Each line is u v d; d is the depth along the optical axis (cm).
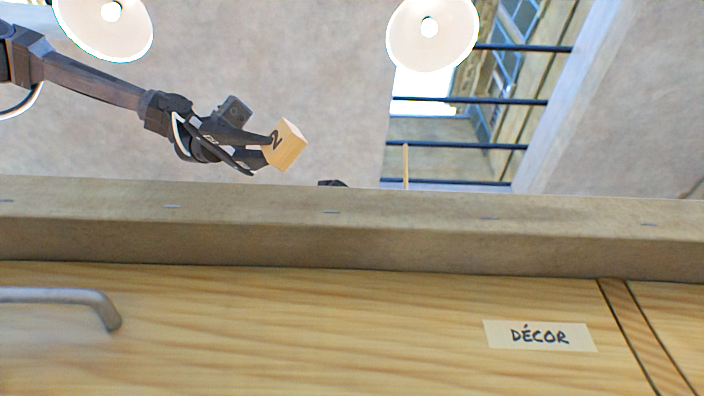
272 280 31.5
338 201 31.2
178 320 29.0
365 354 27.9
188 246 31.0
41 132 338.3
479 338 29.0
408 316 29.9
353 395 26.1
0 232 30.0
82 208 29.7
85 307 29.4
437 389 26.5
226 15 273.7
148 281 31.0
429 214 30.7
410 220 30.2
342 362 27.4
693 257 31.2
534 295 31.6
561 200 32.3
